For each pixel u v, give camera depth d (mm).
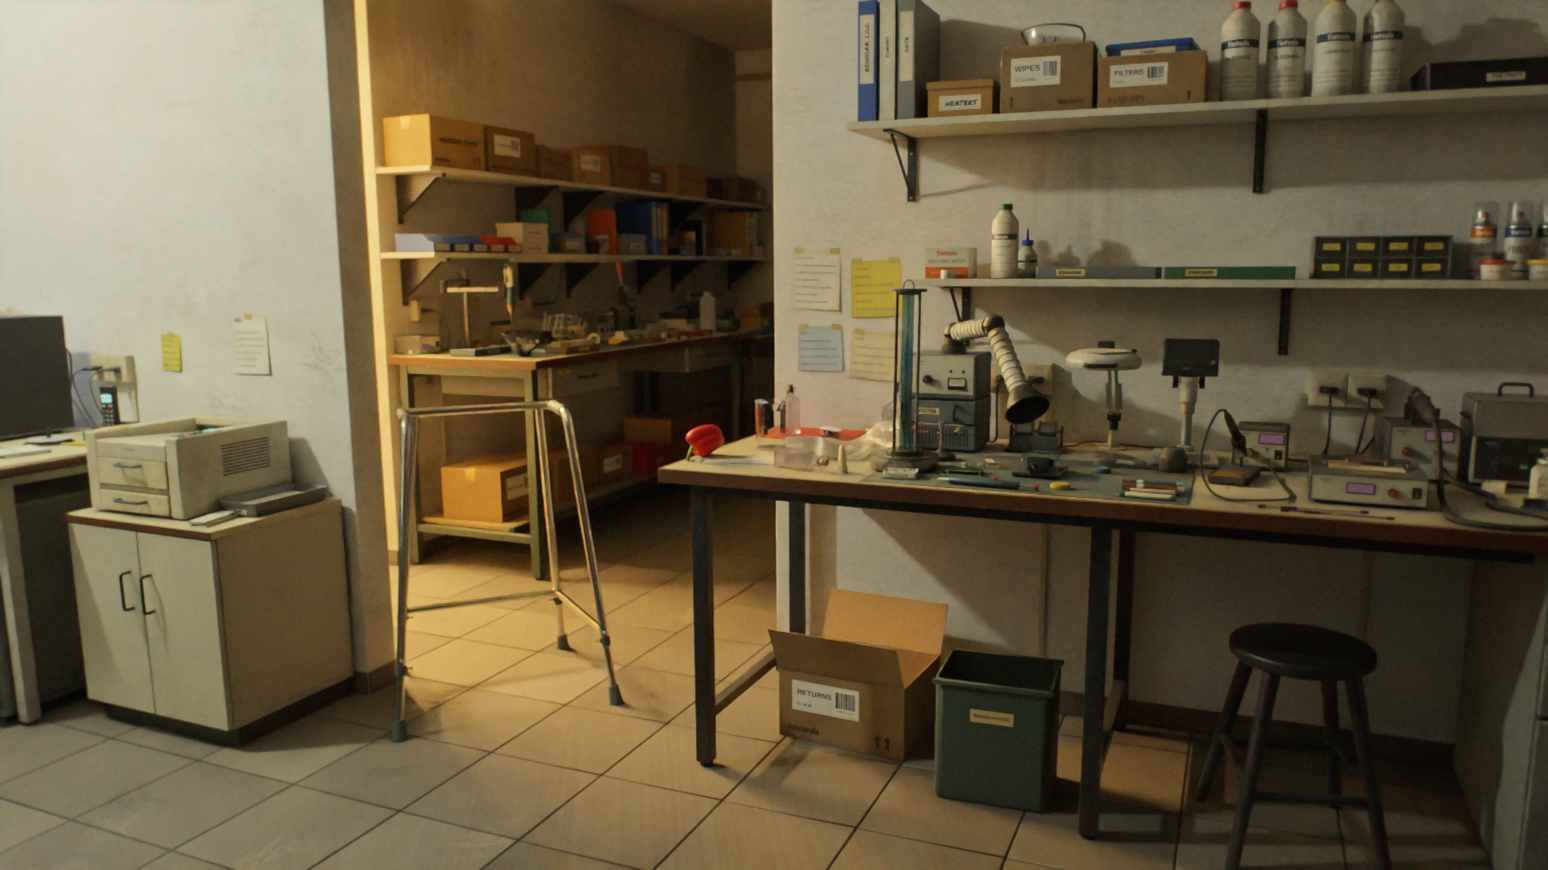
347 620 3164
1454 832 2382
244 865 2280
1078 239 2845
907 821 2460
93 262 3408
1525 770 2005
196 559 2750
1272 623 2436
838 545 3242
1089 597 2289
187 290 3260
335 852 2337
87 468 3100
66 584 3105
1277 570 2771
